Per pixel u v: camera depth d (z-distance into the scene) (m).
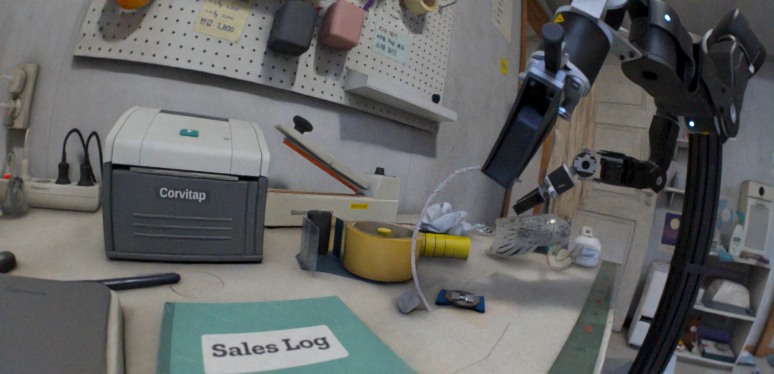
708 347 0.810
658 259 1.422
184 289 0.189
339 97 0.628
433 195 0.242
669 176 1.404
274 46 0.468
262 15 0.460
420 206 0.916
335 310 0.208
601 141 1.666
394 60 0.721
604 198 1.637
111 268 0.161
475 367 0.172
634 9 0.174
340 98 0.637
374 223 0.378
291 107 0.571
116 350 0.074
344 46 0.570
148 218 0.200
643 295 1.290
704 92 0.150
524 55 1.317
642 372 0.329
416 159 0.869
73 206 0.220
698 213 0.304
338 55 0.604
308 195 0.492
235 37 0.434
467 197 1.107
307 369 0.133
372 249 0.298
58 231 0.154
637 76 0.199
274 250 0.345
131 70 0.315
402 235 0.374
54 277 0.094
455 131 0.987
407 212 0.878
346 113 0.672
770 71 0.539
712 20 0.798
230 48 0.434
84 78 0.241
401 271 0.307
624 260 1.494
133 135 0.186
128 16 0.266
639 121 1.447
